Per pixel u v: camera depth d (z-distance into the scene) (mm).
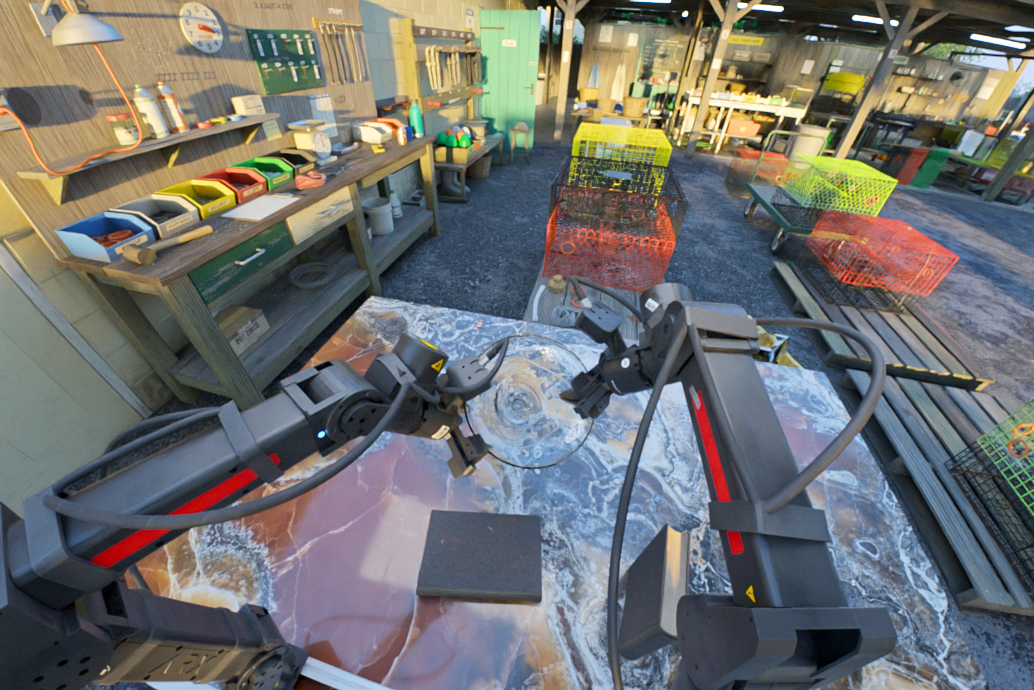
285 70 1987
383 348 1010
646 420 271
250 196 1706
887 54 4736
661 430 820
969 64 7099
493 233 3516
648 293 432
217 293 1375
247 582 557
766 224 3981
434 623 529
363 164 2202
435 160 3955
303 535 620
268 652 382
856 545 621
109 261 1197
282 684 431
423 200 3673
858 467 748
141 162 1408
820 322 285
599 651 507
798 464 754
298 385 322
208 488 248
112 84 1248
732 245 3495
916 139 8207
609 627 244
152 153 1441
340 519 645
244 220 1499
